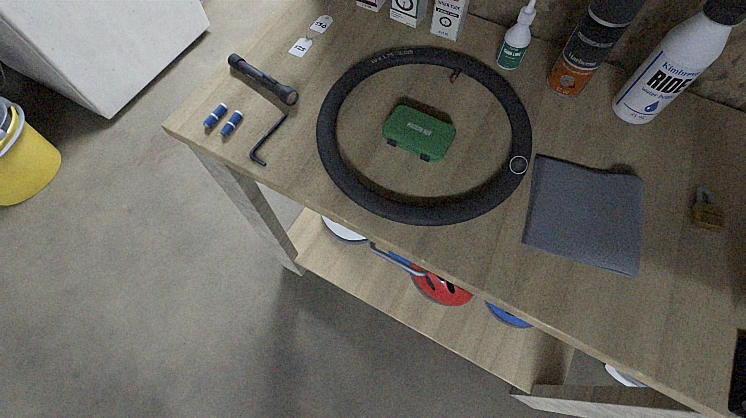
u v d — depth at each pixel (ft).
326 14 2.427
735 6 1.489
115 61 5.091
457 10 2.141
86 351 4.195
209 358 4.166
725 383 1.504
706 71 2.088
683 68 1.688
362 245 4.112
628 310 1.626
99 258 4.658
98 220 4.877
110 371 4.107
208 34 6.347
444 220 1.749
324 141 1.931
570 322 1.604
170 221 4.873
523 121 1.988
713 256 1.732
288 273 4.580
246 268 4.606
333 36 2.341
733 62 1.989
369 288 3.909
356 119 2.065
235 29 6.400
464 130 2.035
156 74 5.741
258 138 2.010
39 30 4.179
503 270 1.701
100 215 4.908
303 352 4.194
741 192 1.875
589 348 1.567
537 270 1.702
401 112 1.979
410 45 2.309
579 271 1.700
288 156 1.961
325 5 2.464
